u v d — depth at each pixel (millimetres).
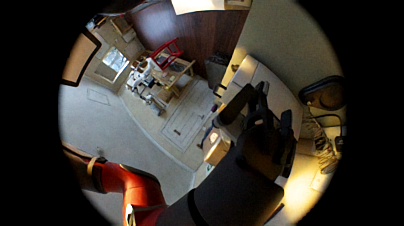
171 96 1723
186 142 1807
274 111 126
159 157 1414
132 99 2023
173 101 1999
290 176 154
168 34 1077
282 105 129
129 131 1321
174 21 724
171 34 1057
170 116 1913
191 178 1367
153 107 1731
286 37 54
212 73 1175
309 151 122
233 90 149
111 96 1546
